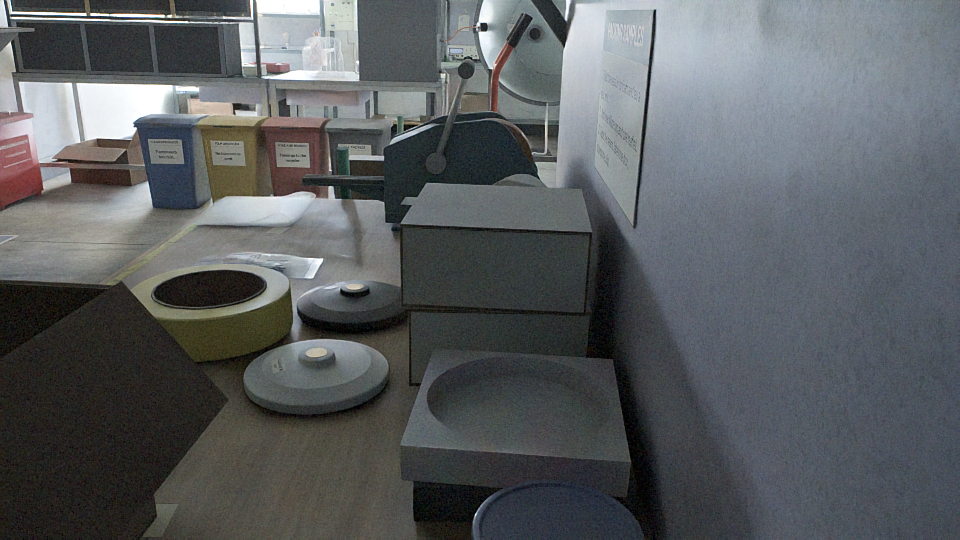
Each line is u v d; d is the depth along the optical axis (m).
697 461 0.486
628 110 0.758
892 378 0.256
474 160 1.390
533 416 0.687
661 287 0.601
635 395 0.692
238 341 0.879
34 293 0.549
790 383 0.342
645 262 0.666
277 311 0.917
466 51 7.037
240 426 0.745
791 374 0.341
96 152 5.027
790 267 0.346
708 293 0.473
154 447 0.476
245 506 0.626
